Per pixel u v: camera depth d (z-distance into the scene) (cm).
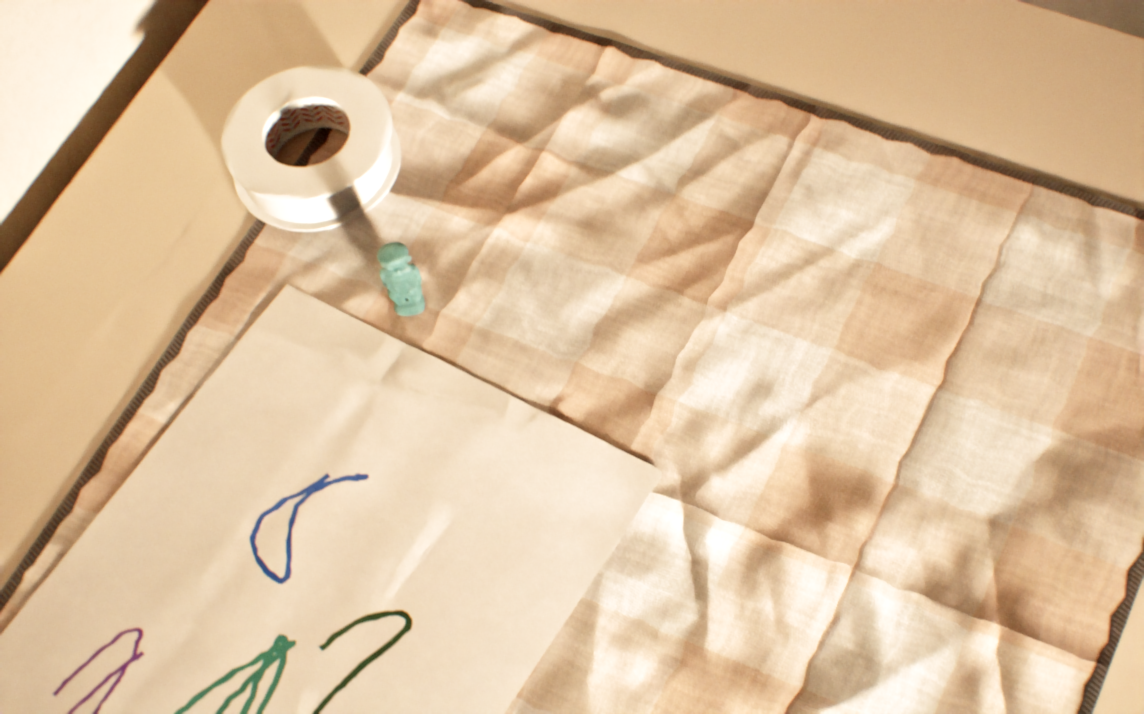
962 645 54.6
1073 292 60.5
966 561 55.9
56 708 55.4
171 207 65.0
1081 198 62.4
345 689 55.1
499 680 55.0
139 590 57.3
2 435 60.7
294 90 65.0
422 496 58.3
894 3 67.5
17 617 57.1
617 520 57.4
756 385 59.6
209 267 63.6
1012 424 58.2
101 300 63.2
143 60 70.2
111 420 60.7
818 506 57.2
